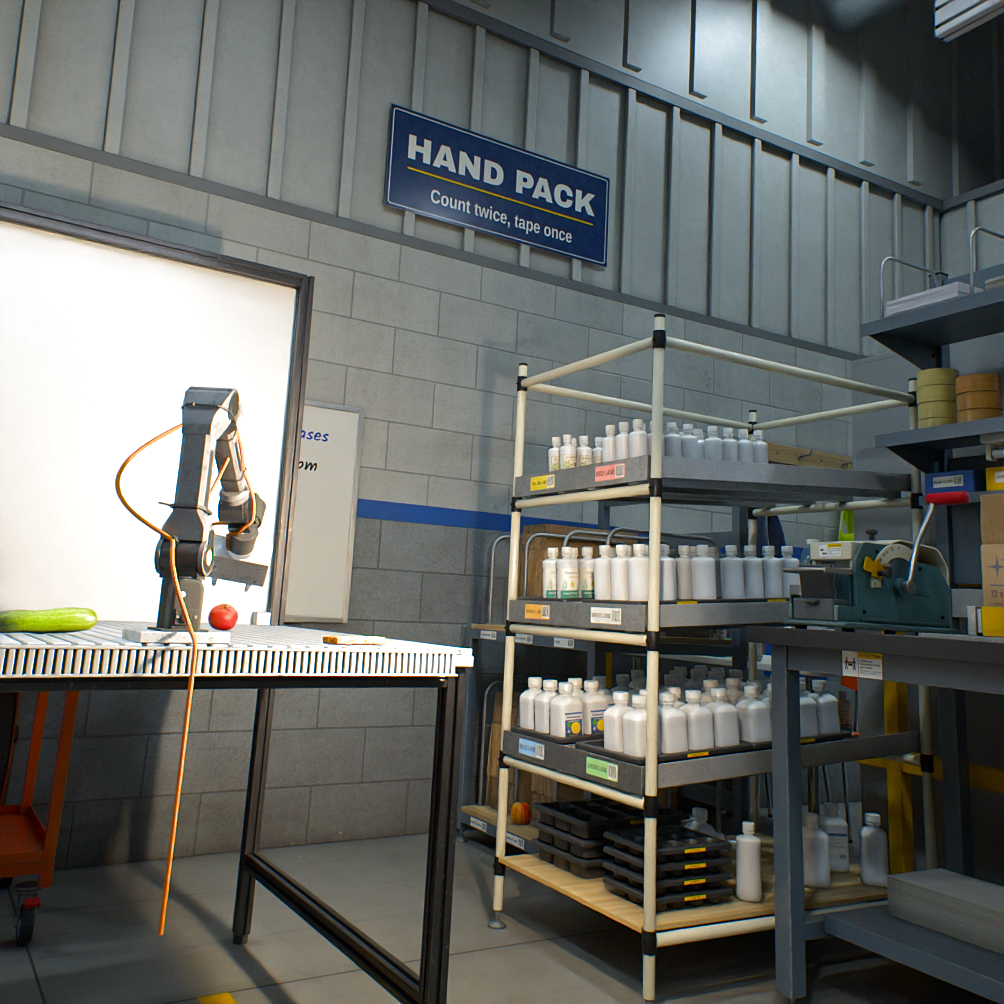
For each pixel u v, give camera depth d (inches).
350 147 159.07
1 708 102.64
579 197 183.15
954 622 110.61
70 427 99.70
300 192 154.52
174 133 145.21
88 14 141.05
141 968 93.77
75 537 98.69
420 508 157.26
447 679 70.59
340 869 129.35
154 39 145.52
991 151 257.41
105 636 66.78
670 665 180.47
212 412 66.16
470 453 163.53
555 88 184.75
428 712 153.60
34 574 96.38
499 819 111.29
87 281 102.35
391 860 134.82
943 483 107.93
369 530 152.12
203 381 107.41
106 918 107.38
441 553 158.27
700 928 91.37
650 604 93.26
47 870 99.92
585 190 184.14
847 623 87.43
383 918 110.55
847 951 109.09
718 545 144.14
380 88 164.63
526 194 176.67
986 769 108.40
